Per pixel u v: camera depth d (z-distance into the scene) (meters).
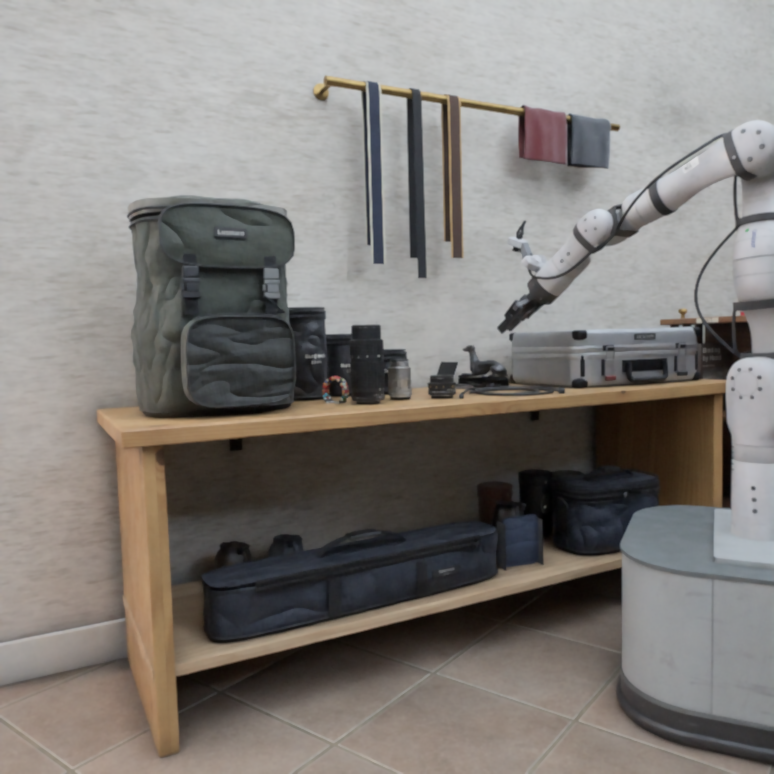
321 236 1.685
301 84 1.641
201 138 1.539
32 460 1.414
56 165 1.407
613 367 1.653
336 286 1.710
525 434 2.014
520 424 2.004
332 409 1.306
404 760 1.117
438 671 1.417
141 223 1.206
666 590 1.139
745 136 1.196
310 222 1.670
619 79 2.114
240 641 1.238
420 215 1.707
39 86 1.386
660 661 1.156
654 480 1.715
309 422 1.213
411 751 1.141
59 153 1.409
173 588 1.519
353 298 1.734
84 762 1.139
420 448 1.849
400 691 1.337
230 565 1.337
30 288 1.397
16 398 1.395
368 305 1.754
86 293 1.446
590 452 2.138
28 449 1.410
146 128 1.484
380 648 1.526
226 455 1.603
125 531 1.394
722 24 2.319
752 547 1.193
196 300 1.198
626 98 2.132
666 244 2.248
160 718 1.138
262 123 1.602
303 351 1.494
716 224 2.356
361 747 1.156
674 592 1.130
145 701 1.263
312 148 1.662
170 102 1.504
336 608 1.310
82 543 1.467
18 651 1.410
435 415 1.335
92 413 1.463
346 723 1.230
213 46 1.541
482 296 1.918
